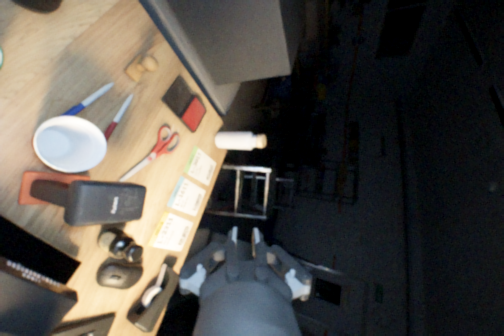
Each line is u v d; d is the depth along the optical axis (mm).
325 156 4414
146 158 435
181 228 577
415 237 3164
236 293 110
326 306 3241
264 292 112
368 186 3896
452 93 2667
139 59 384
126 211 264
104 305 382
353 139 4366
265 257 177
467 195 2164
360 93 4734
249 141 625
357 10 3138
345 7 3214
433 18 2933
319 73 2720
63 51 283
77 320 336
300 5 597
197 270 163
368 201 3756
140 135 423
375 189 3813
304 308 3352
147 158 437
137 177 427
